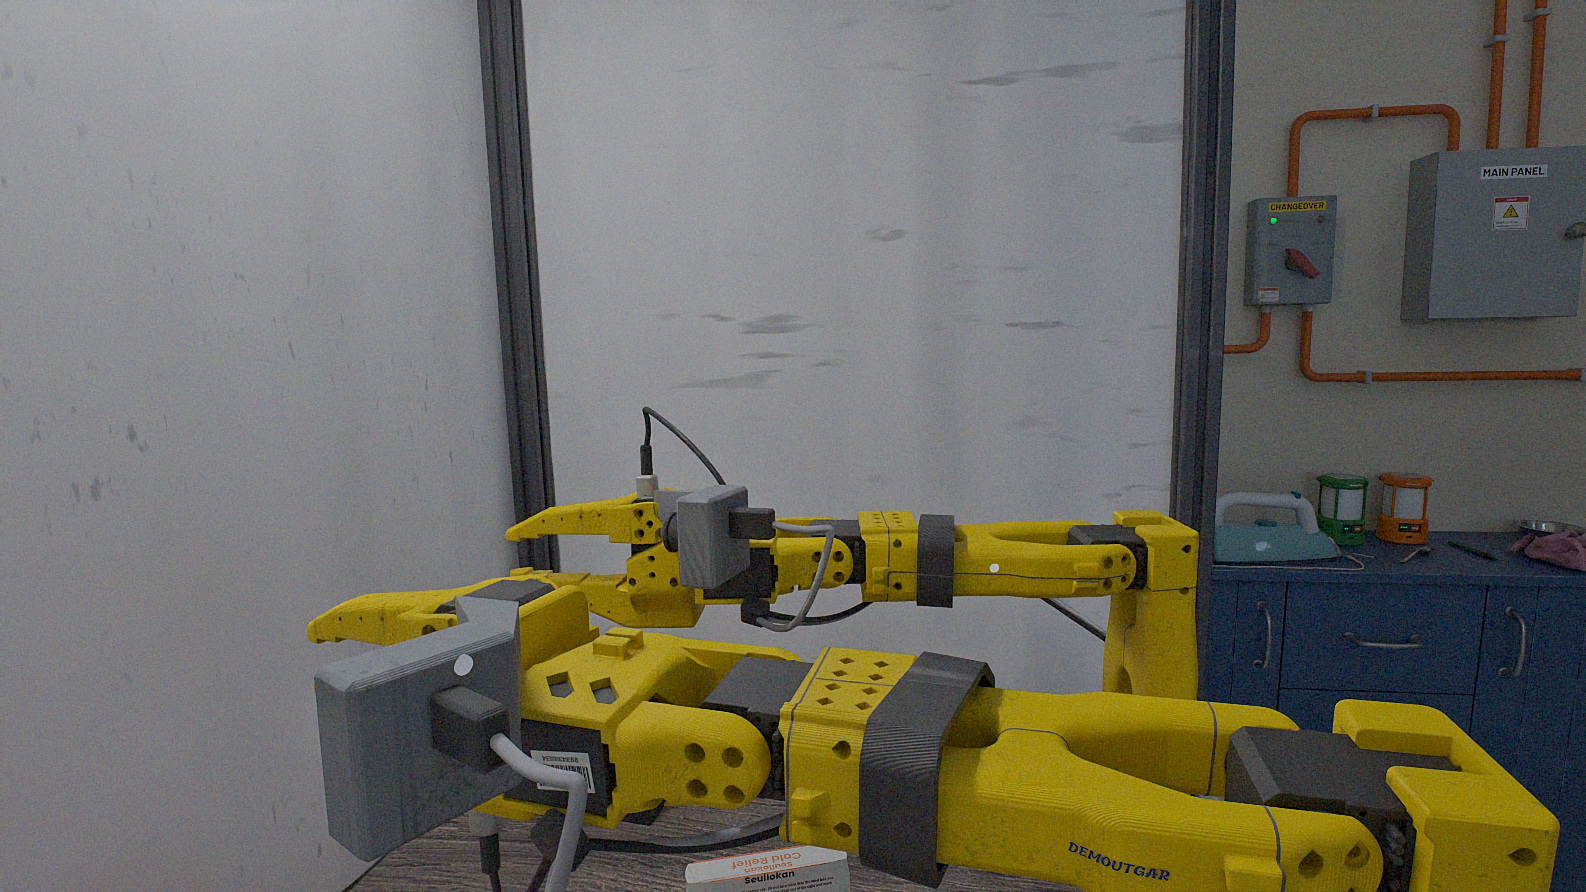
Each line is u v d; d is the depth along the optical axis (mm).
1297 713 1513
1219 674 1531
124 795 378
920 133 663
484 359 709
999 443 693
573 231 733
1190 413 626
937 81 655
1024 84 643
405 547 598
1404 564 1479
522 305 718
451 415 654
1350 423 1716
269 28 467
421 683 143
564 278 743
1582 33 1520
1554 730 1424
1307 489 1754
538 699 193
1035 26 635
